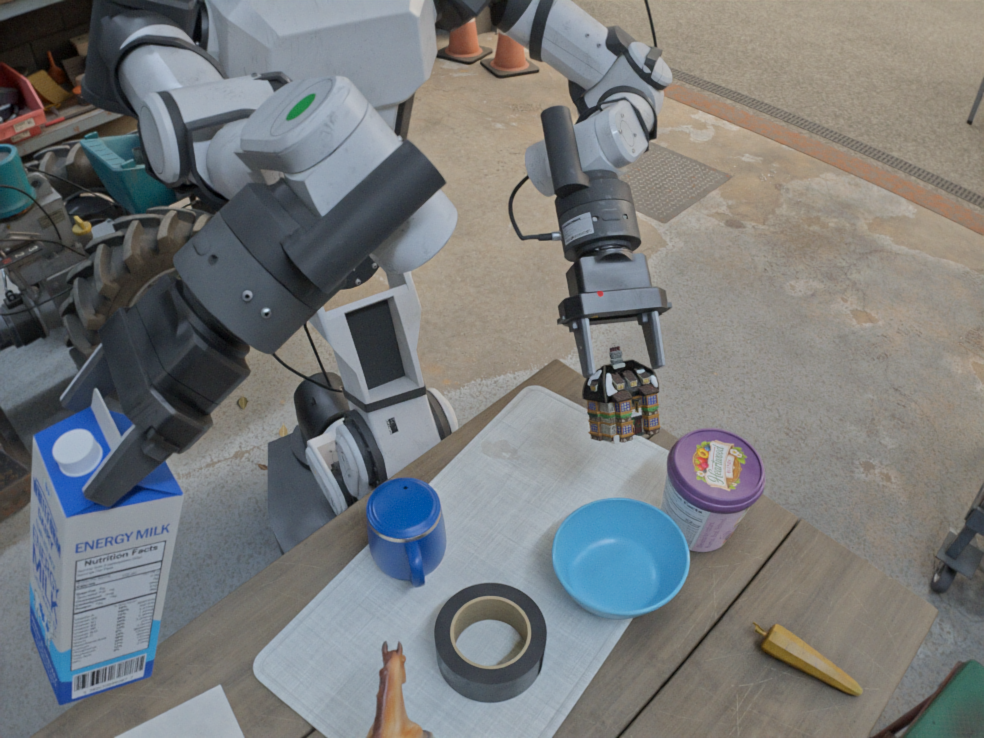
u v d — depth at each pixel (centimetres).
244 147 45.6
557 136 78.6
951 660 159.8
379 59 85.6
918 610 82.1
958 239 288.3
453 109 353.7
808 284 260.9
